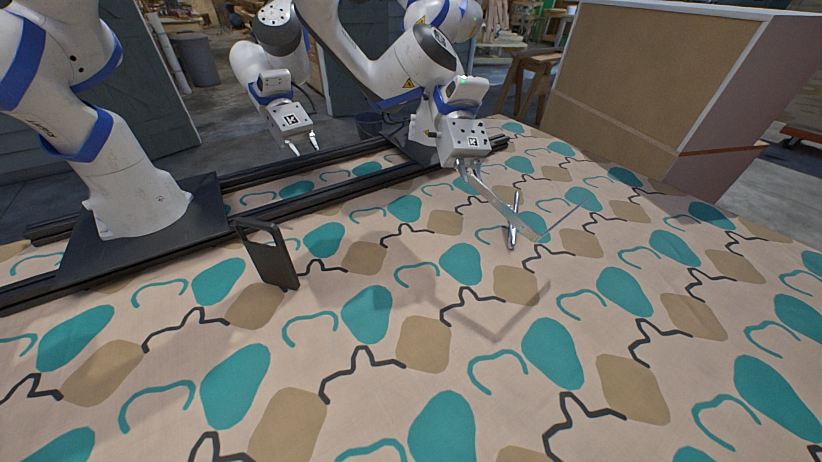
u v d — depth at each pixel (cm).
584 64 123.6
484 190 50.7
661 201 79.1
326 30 45.2
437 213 73.8
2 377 42.2
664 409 40.2
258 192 80.1
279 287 55.6
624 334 48.9
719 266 61.0
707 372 44.1
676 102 90.5
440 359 45.4
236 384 42.2
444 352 46.3
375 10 291.4
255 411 39.6
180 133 274.4
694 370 44.3
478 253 63.2
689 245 65.8
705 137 88.2
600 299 54.3
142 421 38.4
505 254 63.1
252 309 51.9
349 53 49.7
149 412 39.2
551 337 48.4
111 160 51.4
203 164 263.5
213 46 723.9
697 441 37.3
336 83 327.5
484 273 58.9
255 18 58.9
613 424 38.8
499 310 52.3
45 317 49.9
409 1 77.3
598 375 43.7
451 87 50.4
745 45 72.9
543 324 50.2
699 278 58.4
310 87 453.4
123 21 214.2
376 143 96.7
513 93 441.5
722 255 63.5
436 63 49.8
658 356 46.0
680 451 36.5
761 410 40.1
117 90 228.1
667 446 36.9
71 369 43.3
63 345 46.1
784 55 74.4
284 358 45.2
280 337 47.9
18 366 43.4
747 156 98.2
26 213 206.4
